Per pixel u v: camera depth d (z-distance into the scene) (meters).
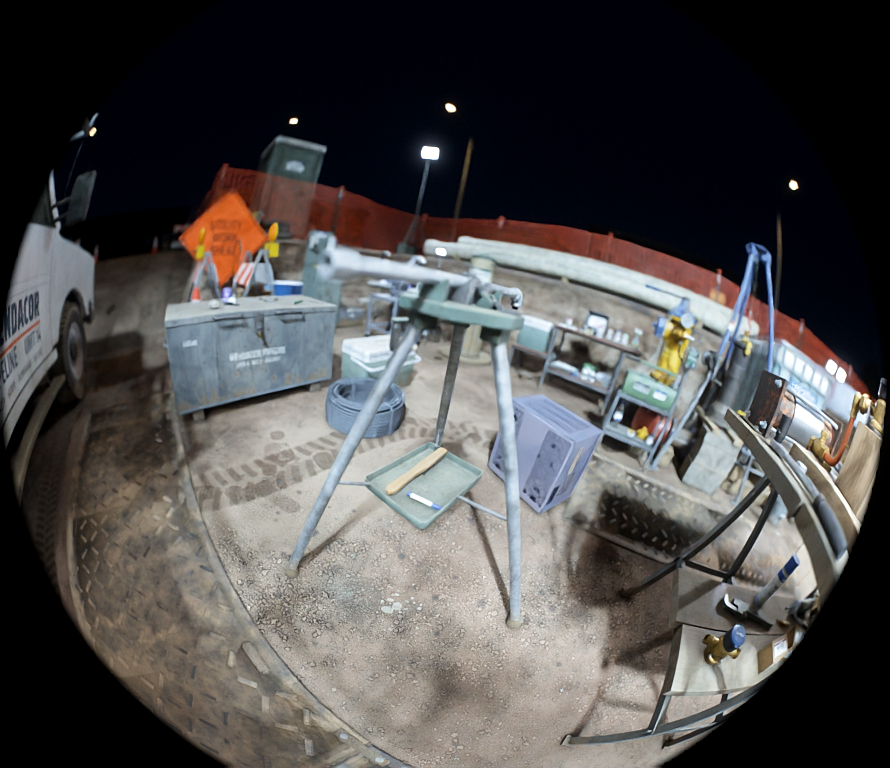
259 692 0.261
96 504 0.409
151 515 0.606
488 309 0.551
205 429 1.257
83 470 0.459
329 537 0.927
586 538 1.104
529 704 0.377
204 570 0.559
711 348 2.564
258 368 1.563
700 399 2.636
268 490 1.048
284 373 1.743
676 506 1.314
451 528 1.108
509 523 0.621
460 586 0.834
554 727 0.269
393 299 3.297
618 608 0.705
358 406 1.585
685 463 1.648
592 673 0.449
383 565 0.869
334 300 3.795
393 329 0.633
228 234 2.447
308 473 1.231
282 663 0.394
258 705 0.214
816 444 0.187
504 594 0.813
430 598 0.770
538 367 3.748
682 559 0.608
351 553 0.885
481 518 1.191
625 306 3.253
